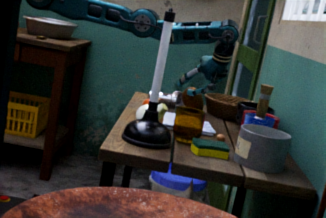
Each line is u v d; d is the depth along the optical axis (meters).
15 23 1.691
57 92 2.731
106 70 3.315
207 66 1.522
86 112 3.379
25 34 2.849
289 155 1.335
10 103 2.901
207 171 1.076
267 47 2.049
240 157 1.157
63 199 0.827
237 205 1.940
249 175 1.084
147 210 0.875
